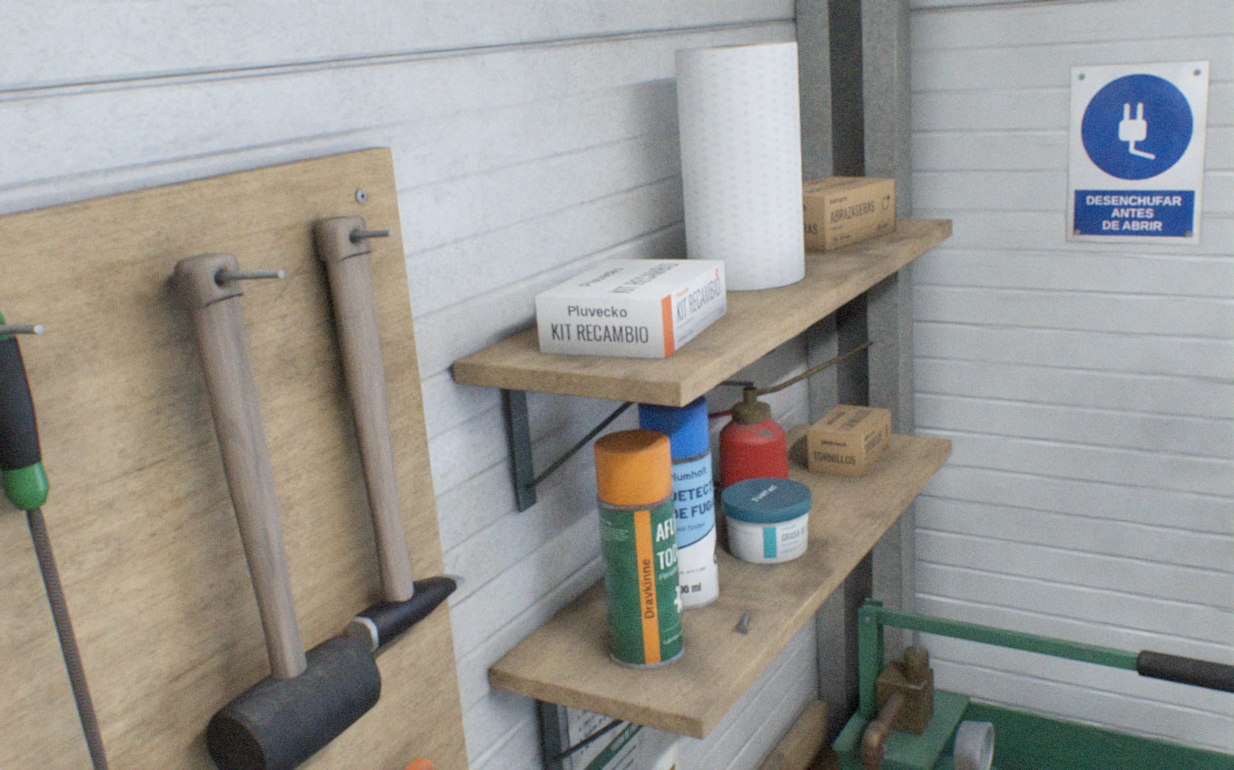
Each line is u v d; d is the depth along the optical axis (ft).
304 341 2.736
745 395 4.465
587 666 3.511
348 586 2.924
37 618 2.220
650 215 4.182
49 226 2.178
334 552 2.873
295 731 2.465
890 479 4.718
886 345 5.302
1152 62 4.661
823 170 5.223
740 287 3.856
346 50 2.876
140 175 2.419
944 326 5.357
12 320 2.132
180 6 2.466
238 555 2.619
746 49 3.652
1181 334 4.881
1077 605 5.409
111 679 2.367
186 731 2.536
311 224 2.726
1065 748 5.265
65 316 2.220
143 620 2.420
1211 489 4.989
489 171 3.392
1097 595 5.351
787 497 4.102
